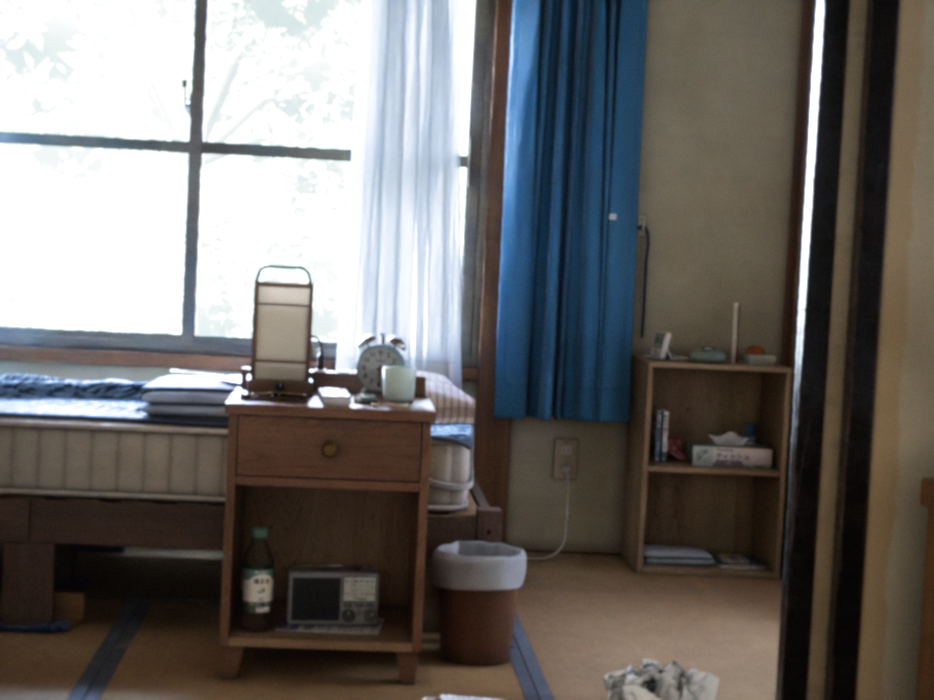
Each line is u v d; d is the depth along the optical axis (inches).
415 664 146.96
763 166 215.69
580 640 167.31
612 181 207.92
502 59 212.01
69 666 147.44
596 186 207.20
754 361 206.65
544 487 216.25
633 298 209.99
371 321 207.88
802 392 60.37
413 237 208.91
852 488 59.44
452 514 163.62
